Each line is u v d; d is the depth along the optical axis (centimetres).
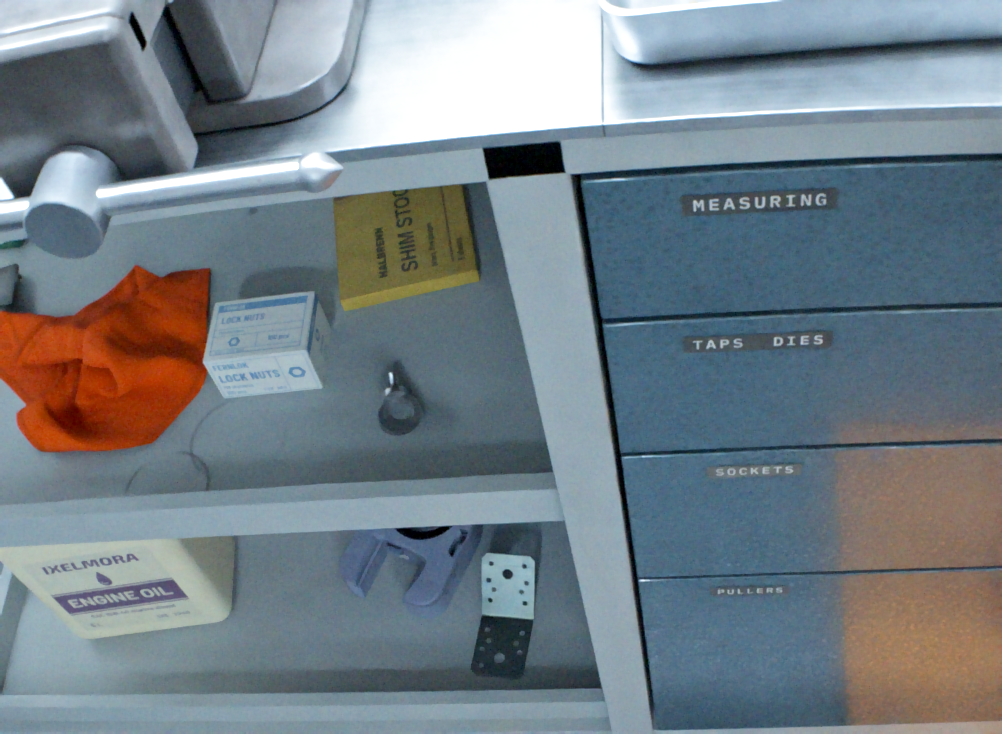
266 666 124.4
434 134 48.6
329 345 94.8
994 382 64.0
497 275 95.4
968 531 78.2
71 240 43.0
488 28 51.7
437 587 121.1
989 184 51.3
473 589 124.7
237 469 90.3
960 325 60.1
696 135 50.4
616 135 47.7
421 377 91.5
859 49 47.2
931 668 97.8
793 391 66.2
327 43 50.6
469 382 90.5
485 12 52.3
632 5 50.4
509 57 50.3
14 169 43.9
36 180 44.4
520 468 85.9
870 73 46.4
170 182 41.8
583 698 113.0
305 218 102.7
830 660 97.3
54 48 38.8
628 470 74.3
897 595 86.8
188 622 126.6
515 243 57.2
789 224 54.8
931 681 100.2
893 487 74.1
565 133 47.8
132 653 128.0
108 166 43.1
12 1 40.1
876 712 106.7
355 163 52.9
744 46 46.9
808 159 51.8
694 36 46.4
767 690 103.4
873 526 78.4
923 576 84.0
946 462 71.3
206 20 45.7
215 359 89.7
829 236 55.3
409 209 98.8
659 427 70.1
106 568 115.6
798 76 46.9
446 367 91.6
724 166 52.4
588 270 60.3
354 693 117.3
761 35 46.3
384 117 49.7
